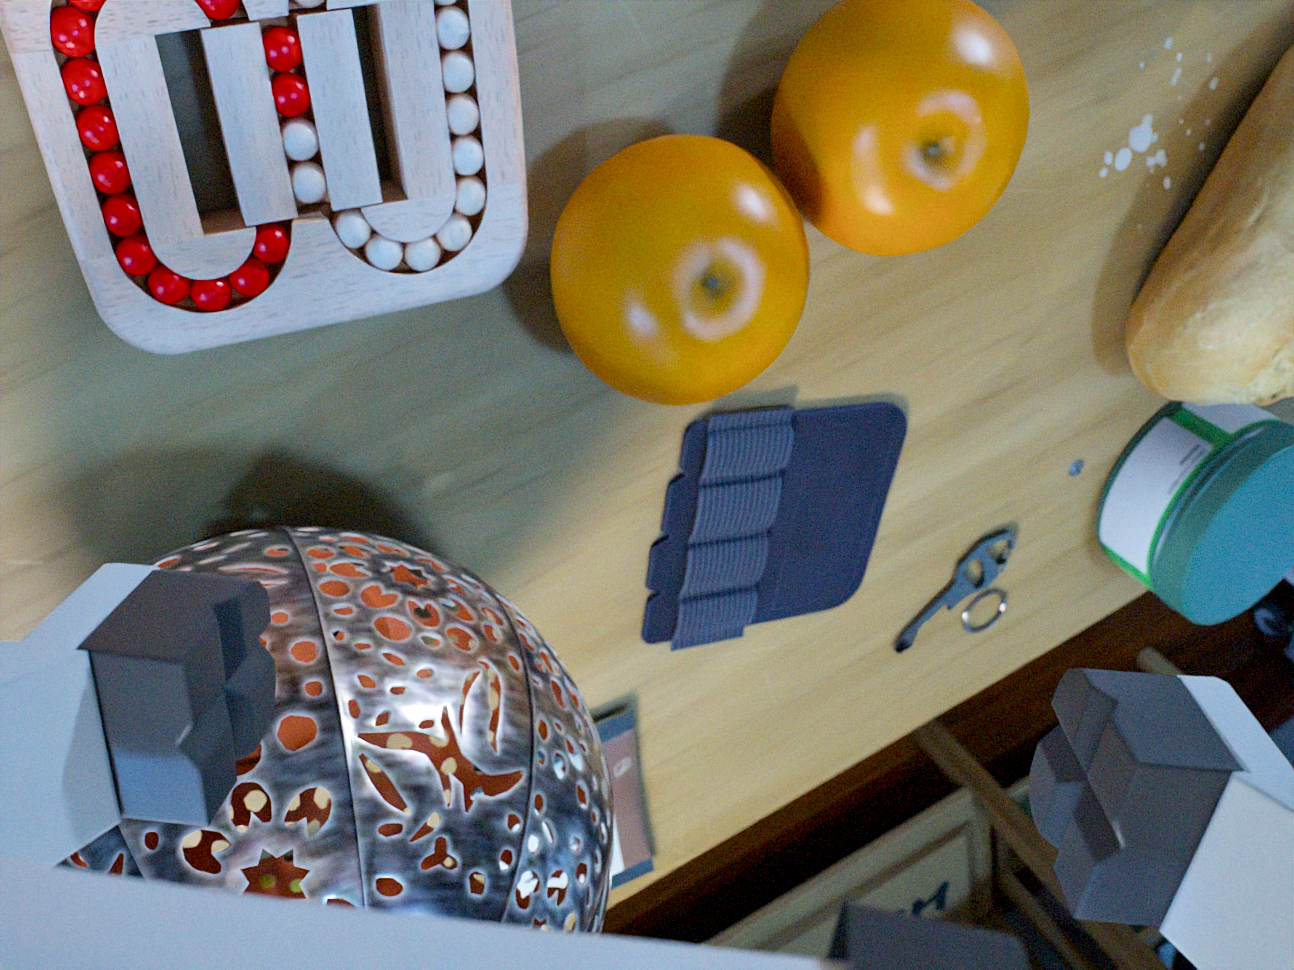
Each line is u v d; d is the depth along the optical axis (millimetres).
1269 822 78
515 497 335
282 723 327
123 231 227
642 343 253
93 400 263
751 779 480
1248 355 358
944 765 1832
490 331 299
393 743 372
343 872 189
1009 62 253
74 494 274
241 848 185
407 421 304
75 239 225
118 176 220
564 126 276
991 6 309
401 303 265
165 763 87
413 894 194
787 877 2019
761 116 298
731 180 247
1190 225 368
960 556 454
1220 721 87
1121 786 83
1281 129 336
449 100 244
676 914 1921
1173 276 368
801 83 263
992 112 251
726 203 244
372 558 236
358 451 303
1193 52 352
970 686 516
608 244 248
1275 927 78
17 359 249
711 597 393
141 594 91
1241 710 89
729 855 1887
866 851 1744
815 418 368
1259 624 2234
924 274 357
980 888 2001
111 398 264
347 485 307
